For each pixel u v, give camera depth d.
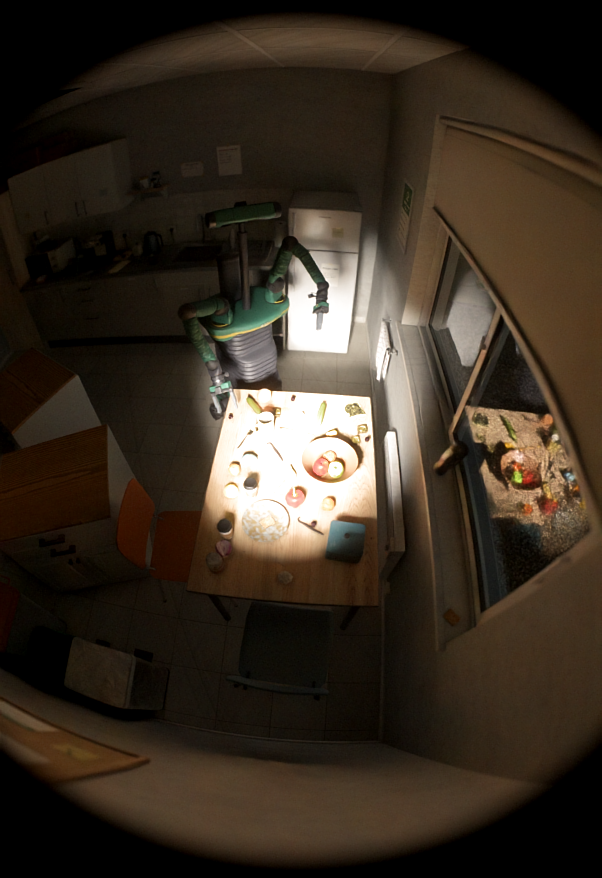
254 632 1.666
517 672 0.651
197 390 3.305
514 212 0.839
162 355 3.619
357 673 1.912
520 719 0.567
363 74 1.952
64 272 3.134
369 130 2.390
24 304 3.205
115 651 1.411
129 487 1.739
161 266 3.007
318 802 0.522
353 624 2.108
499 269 0.995
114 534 1.785
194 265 2.985
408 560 1.765
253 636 1.654
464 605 1.204
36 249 3.021
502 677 0.708
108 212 3.011
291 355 3.619
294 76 2.014
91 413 2.586
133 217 3.087
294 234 2.637
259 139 2.519
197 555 1.609
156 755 0.769
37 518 1.612
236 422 2.094
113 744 0.746
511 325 0.930
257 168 2.749
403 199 2.057
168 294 3.211
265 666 1.566
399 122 1.970
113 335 3.582
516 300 0.908
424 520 1.587
